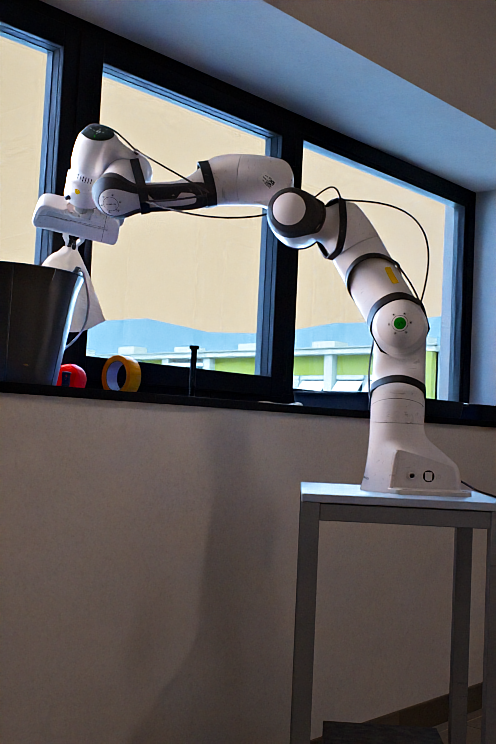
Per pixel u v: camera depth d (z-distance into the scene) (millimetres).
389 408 1877
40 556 1804
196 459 2116
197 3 2331
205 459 2137
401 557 2726
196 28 2477
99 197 1974
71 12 2415
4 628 1744
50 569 1821
